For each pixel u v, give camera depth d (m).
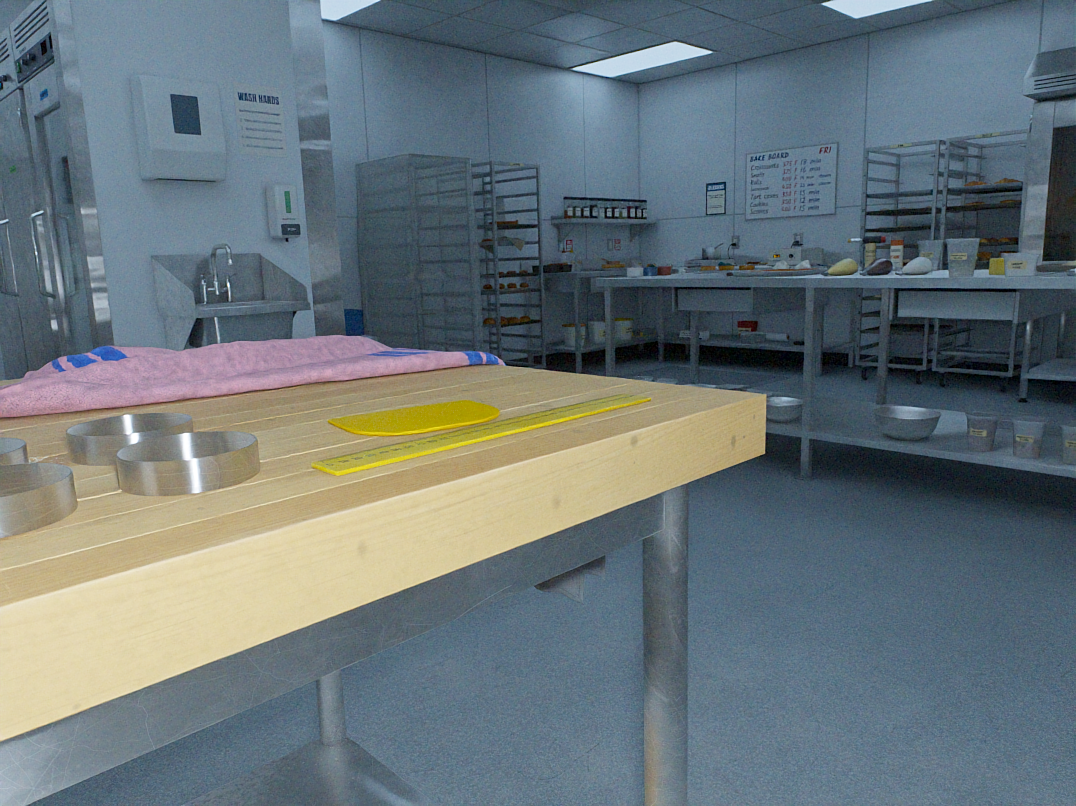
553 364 7.594
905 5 5.652
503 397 0.732
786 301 3.920
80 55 2.807
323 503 0.425
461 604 0.539
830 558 2.649
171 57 3.018
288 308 3.037
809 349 3.460
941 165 6.135
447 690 1.913
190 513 0.416
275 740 1.735
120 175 2.939
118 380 0.782
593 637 2.155
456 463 0.499
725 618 2.241
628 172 8.066
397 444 0.543
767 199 7.202
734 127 7.338
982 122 5.892
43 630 0.318
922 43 6.101
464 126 6.548
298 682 0.457
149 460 0.505
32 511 0.396
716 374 6.592
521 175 7.049
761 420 0.703
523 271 6.333
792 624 2.193
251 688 0.437
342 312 3.669
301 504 0.425
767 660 2.005
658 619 0.717
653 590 0.715
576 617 2.277
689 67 7.378
